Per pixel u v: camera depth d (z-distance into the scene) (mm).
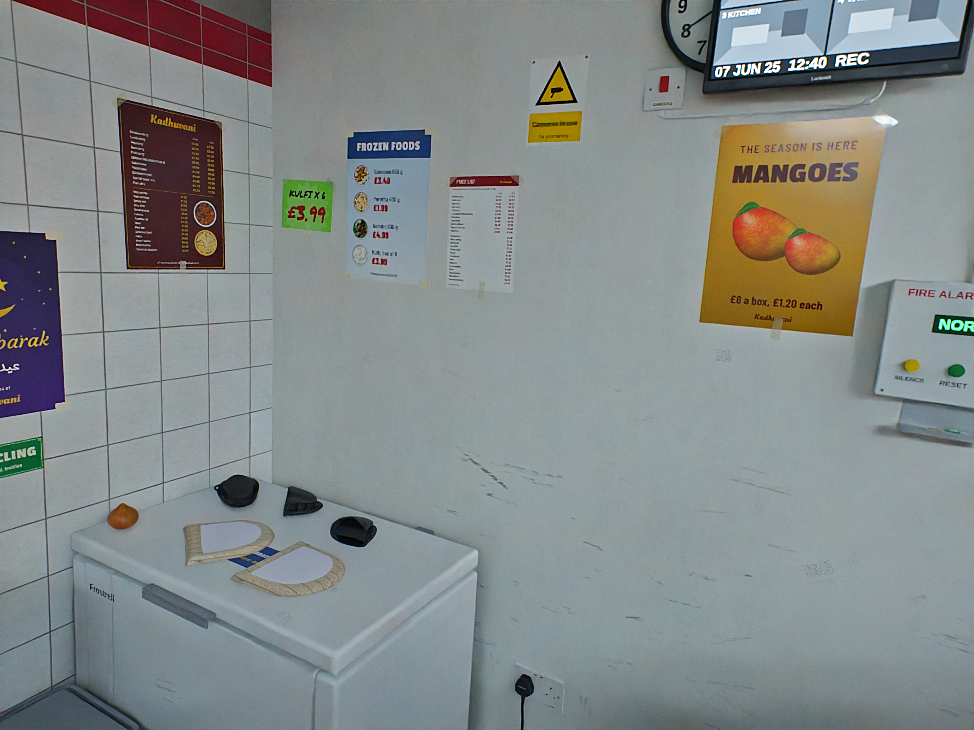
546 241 1604
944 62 1128
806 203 1313
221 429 2005
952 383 1181
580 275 1570
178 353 1842
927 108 1202
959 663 1281
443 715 1624
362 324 1932
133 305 1711
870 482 1316
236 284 1979
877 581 1332
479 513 1800
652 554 1562
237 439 2063
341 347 1984
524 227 1629
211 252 1888
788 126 1314
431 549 1654
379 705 1367
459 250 1731
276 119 2005
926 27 1134
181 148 1768
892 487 1298
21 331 1496
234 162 1917
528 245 1629
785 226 1336
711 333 1433
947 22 1120
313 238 1988
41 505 1587
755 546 1441
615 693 1656
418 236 1791
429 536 1727
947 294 1169
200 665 1438
